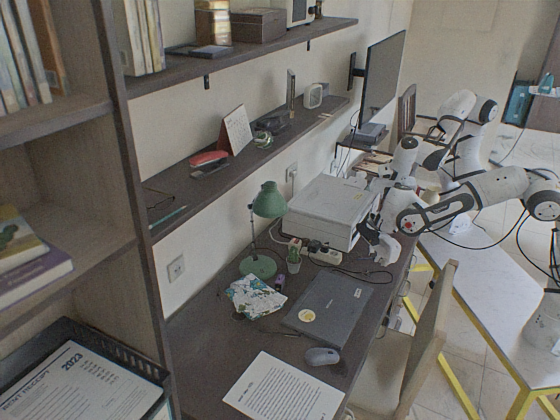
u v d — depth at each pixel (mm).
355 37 2463
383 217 1555
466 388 2122
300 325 1436
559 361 1501
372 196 1961
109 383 928
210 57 1011
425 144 1709
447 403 2048
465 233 2199
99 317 1028
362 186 2049
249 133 1467
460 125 1738
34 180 874
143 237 785
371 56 2115
